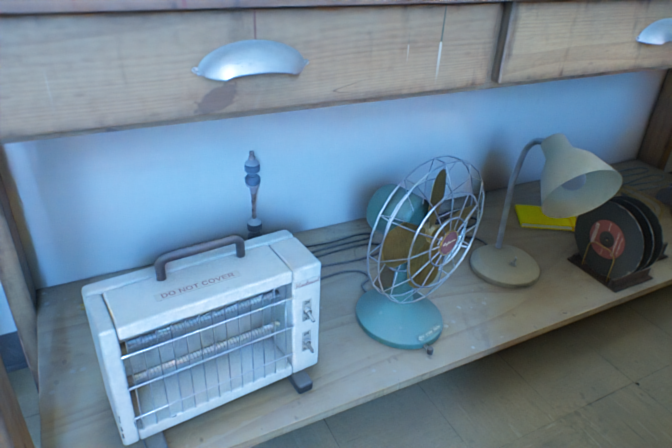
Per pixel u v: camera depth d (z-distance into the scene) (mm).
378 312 1026
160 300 715
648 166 1802
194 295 729
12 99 439
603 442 1075
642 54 781
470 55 636
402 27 575
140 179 1085
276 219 1288
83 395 862
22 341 1026
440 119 1378
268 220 1279
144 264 1181
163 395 818
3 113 440
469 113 1415
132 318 683
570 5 671
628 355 1295
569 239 1363
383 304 1035
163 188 1117
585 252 1241
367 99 618
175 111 505
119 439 796
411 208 911
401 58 593
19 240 1003
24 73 434
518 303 1127
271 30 511
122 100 478
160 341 811
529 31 660
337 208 1360
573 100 1582
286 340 850
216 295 732
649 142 1804
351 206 1378
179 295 727
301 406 866
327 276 1165
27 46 426
